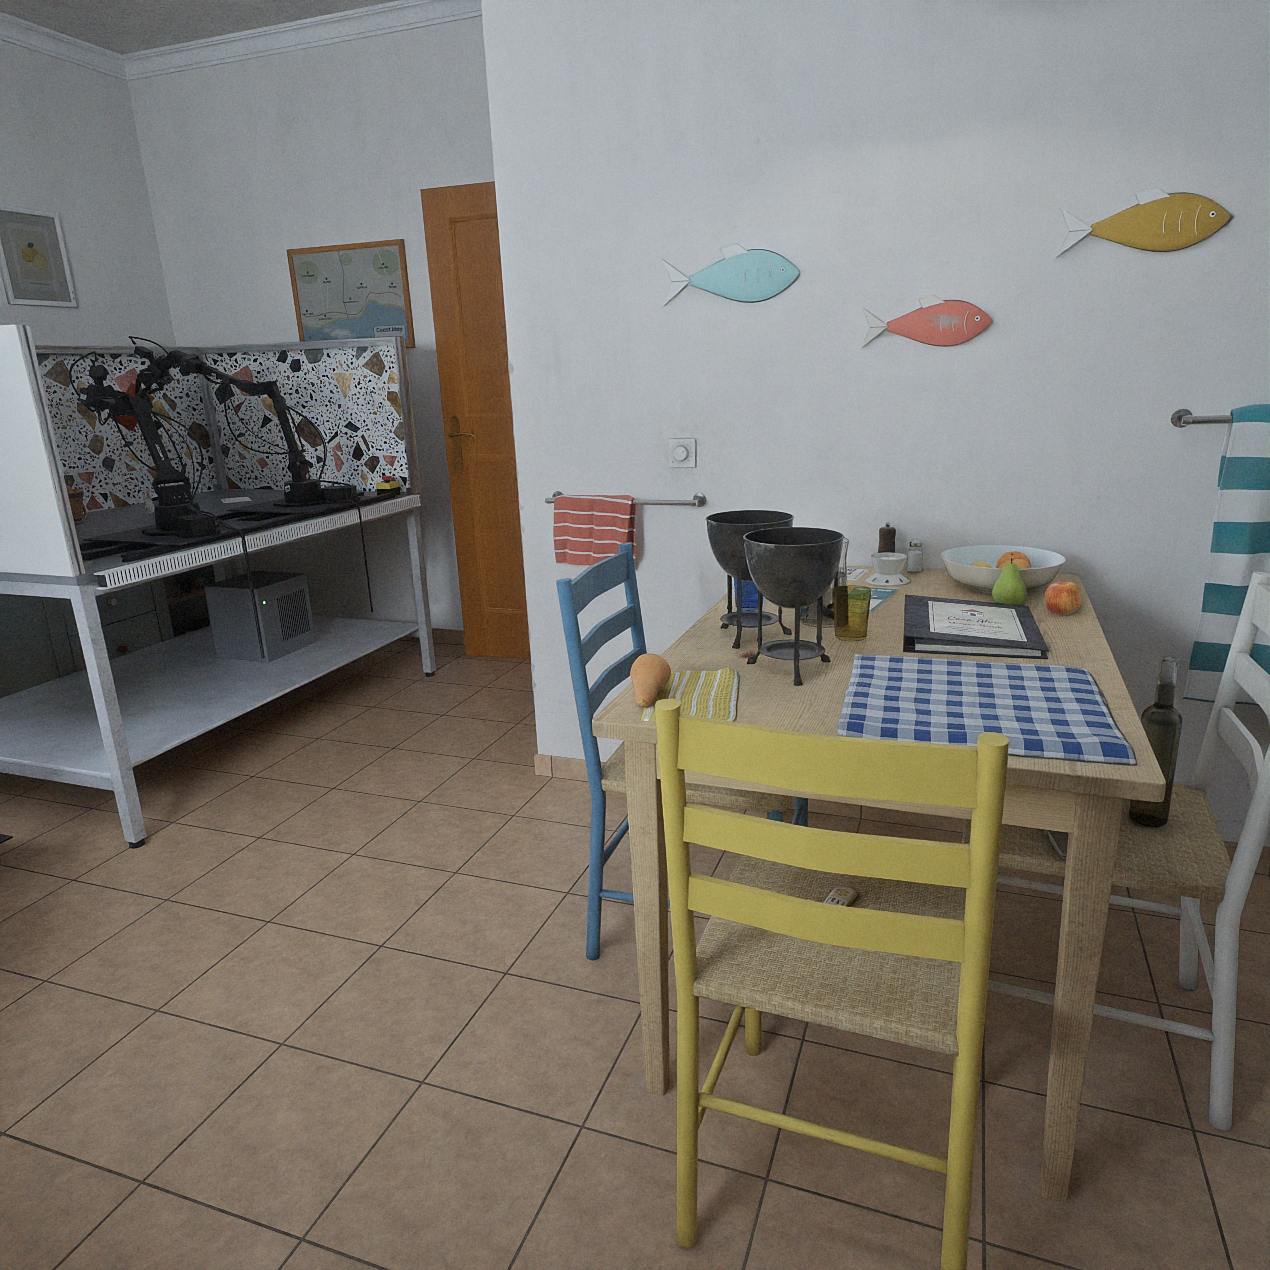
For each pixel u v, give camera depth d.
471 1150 1.556
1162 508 2.128
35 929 2.244
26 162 3.785
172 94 4.127
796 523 2.440
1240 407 1.959
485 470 3.942
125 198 4.214
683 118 2.255
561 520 2.604
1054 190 2.028
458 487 3.998
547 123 2.374
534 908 2.238
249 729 3.459
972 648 1.662
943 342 2.175
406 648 4.400
